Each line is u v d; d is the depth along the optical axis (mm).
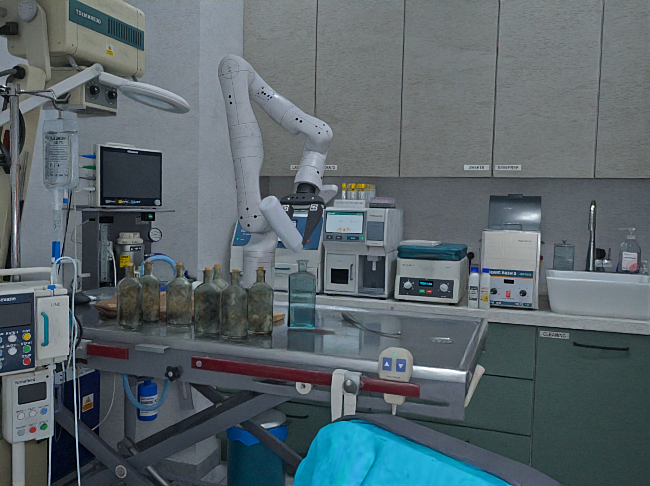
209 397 2064
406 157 2755
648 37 2399
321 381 1260
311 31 2874
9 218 1932
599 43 2460
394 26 2739
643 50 2408
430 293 2539
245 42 2994
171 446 1505
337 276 2695
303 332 1565
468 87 2644
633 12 2412
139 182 2414
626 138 2446
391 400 1220
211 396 2061
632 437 2290
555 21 2510
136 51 2259
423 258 2565
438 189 3066
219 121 2817
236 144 1658
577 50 2489
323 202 1524
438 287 2536
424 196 3092
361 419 520
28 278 2741
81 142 2866
